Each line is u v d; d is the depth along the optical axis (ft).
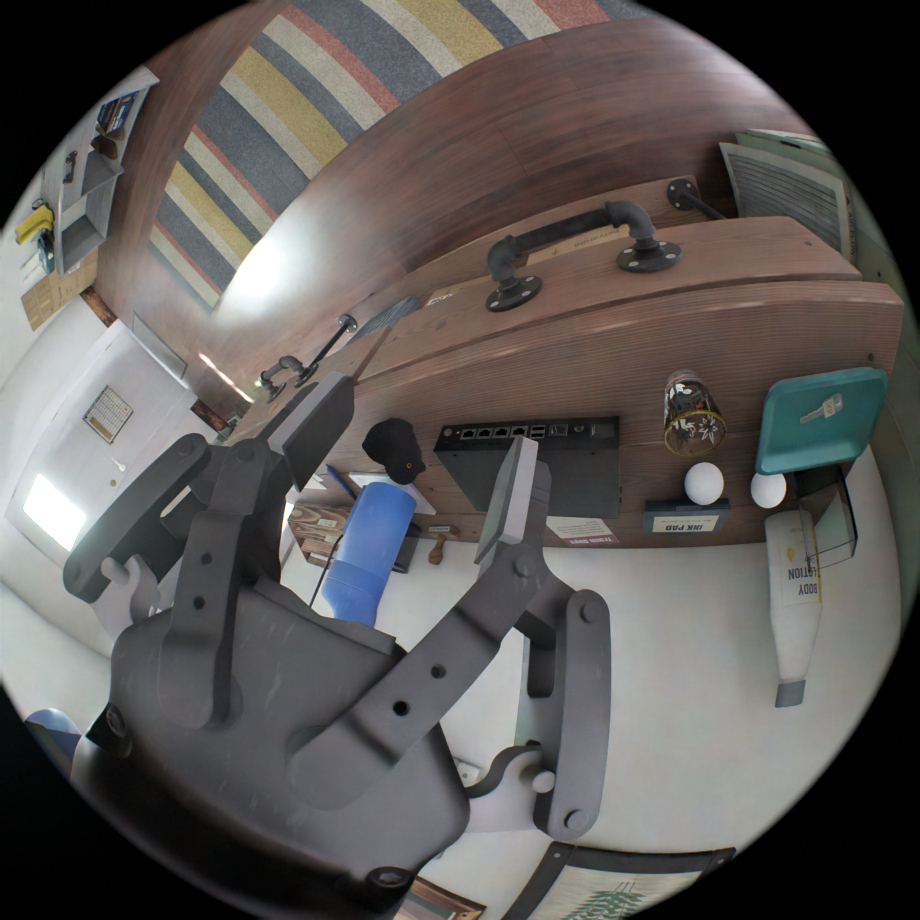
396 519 1.628
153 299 4.863
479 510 1.381
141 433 6.694
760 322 0.453
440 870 0.745
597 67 1.013
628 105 1.231
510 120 1.735
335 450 1.627
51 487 4.232
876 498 0.595
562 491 1.055
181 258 3.802
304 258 3.550
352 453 1.591
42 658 2.018
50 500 4.166
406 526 1.696
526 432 0.972
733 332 0.511
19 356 2.951
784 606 0.671
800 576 0.669
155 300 4.879
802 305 0.353
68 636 3.654
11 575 2.486
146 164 2.098
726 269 0.511
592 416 0.898
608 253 0.845
